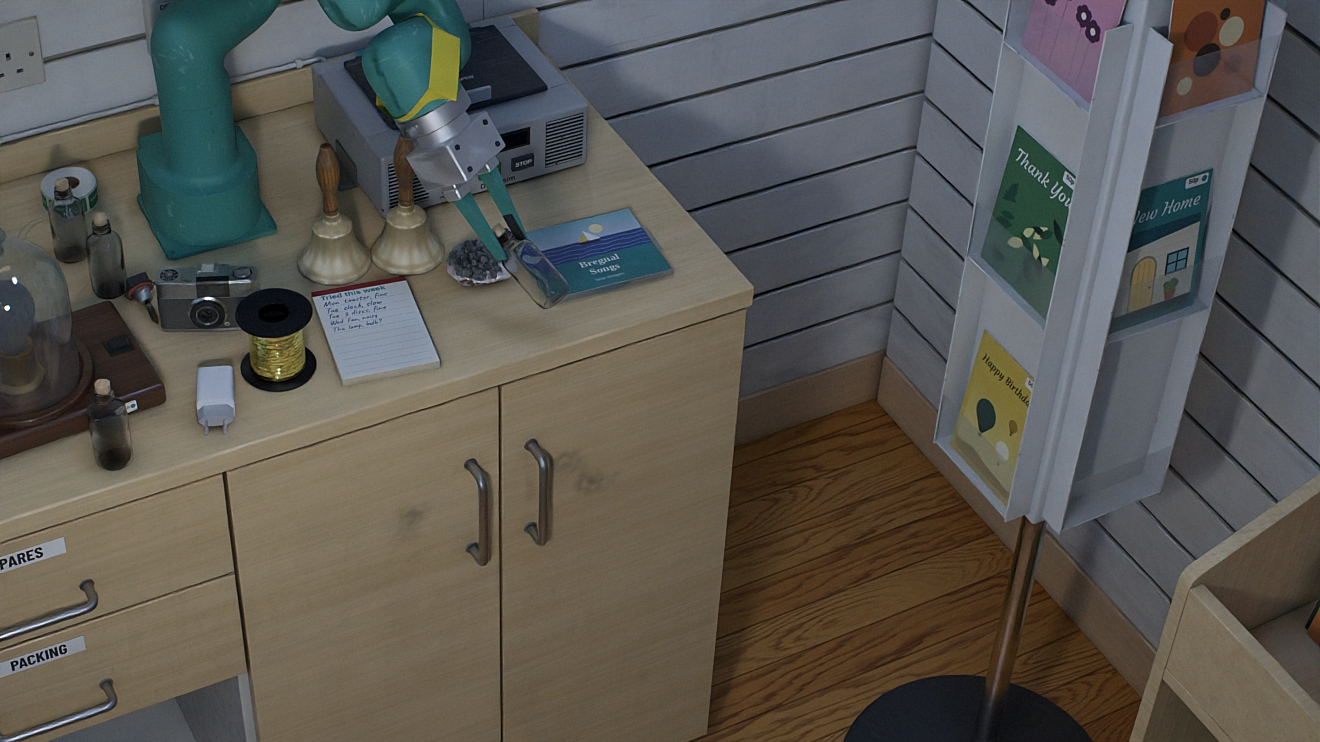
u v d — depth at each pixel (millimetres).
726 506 2644
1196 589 2161
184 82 2298
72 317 2277
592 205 2522
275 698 2448
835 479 3443
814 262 3320
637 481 2532
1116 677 3156
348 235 2378
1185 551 2942
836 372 3500
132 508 2165
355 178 2516
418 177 2221
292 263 2412
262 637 2376
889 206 3333
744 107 3047
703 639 2790
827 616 3220
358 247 2403
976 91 3070
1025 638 3206
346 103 2496
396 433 2287
